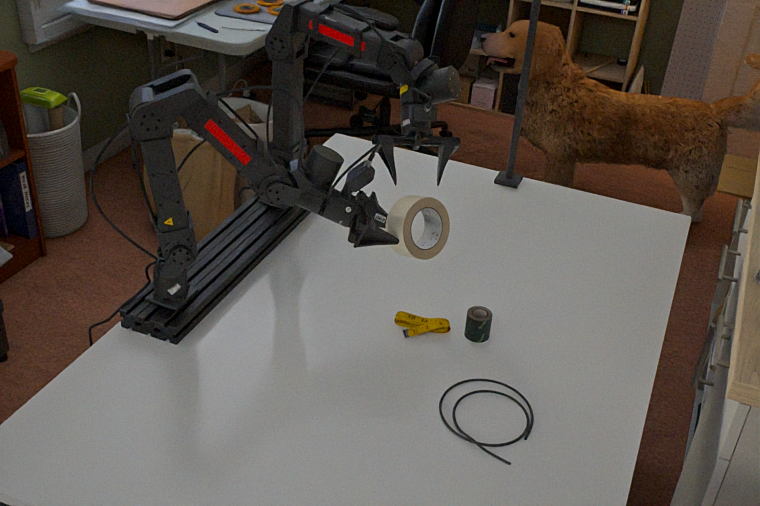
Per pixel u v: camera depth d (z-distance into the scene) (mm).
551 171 3463
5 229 3044
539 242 1944
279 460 1349
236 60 4626
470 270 1832
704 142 3258
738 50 3940
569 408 1489
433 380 1529
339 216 1576
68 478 1295
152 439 1371
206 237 1803
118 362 1519
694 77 4215
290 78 1762
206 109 1419
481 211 2047
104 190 3573
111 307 2915
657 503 2338
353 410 1453
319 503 1283
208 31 3093
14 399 2523
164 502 1268
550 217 2042
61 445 1349
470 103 4540
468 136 4232
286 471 1331
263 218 1881
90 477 1299
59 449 1342
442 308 1711
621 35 4353
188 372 1508
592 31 4400
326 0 3513
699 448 1809
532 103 3393
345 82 3501
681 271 3318
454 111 4479
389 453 1375
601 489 1340
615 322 1707
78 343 2749
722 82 4028
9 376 2603
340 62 3506
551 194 2139
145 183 3222
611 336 1668
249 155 1486
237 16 3226
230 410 1435
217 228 1835
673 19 4221
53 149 3059
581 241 1959
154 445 1360
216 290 1655
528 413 1473
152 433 1381
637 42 4087
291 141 1838
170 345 1566
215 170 3020
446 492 1315
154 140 1425
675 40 4184
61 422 1390
